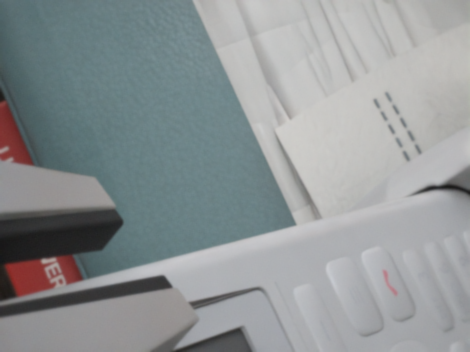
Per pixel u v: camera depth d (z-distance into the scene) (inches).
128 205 15.35
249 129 15.34
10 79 16.16
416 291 6.37
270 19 15.41
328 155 14.64
